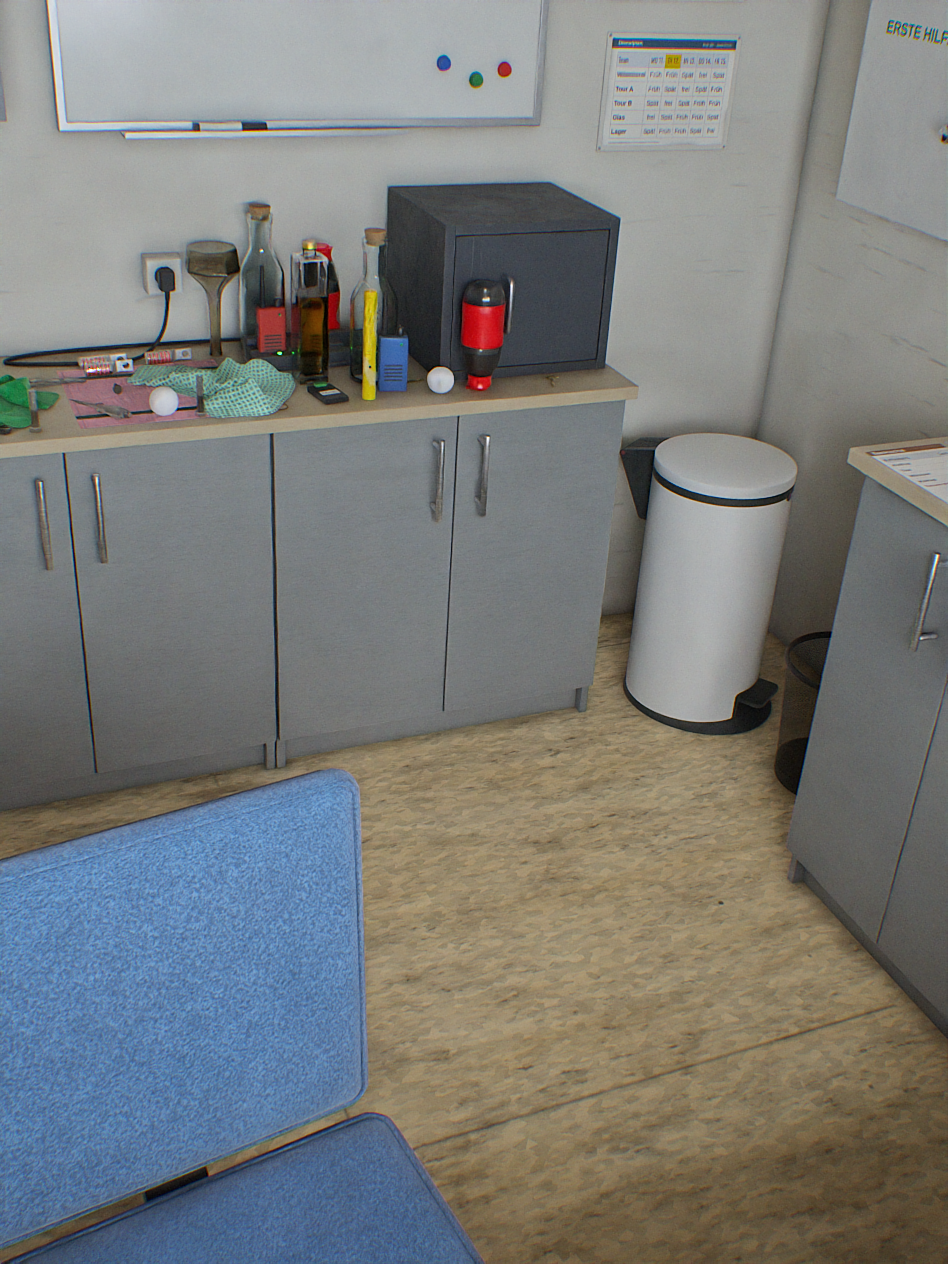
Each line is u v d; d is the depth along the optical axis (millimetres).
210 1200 1398
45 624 2463
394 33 2583
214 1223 1374
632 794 2837
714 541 2840
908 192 2553
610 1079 2168
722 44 2863
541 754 2945
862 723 2301
